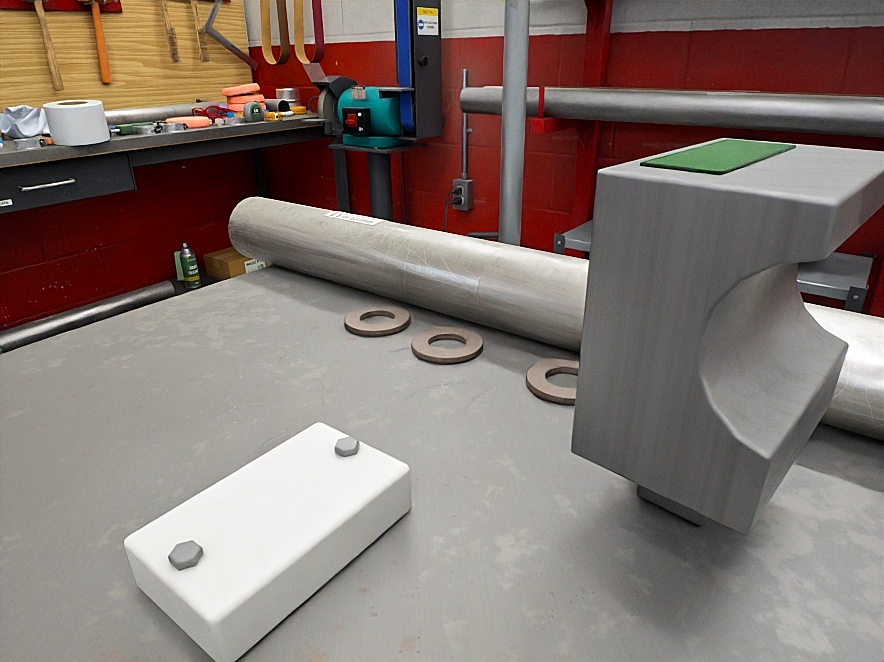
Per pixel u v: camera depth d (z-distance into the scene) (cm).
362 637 20.8
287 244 53.3
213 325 45.6
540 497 27.3
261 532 21.9
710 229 17.1
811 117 127.4
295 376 38.1
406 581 23.0
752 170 18.6
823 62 149.0
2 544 24.9
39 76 212.3
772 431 19.1
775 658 19.7
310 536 21.7
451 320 45.8
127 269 258.5
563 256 40.5
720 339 19.7
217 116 235.8
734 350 20.6
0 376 38.5
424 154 237.2
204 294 51.6
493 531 25.4
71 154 167.7
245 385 37.1
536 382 36.0
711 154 20.9
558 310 38.2
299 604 21.8
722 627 20.9
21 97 209.5
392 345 42.0
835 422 30.9
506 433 32.0
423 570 23.5
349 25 237.6
